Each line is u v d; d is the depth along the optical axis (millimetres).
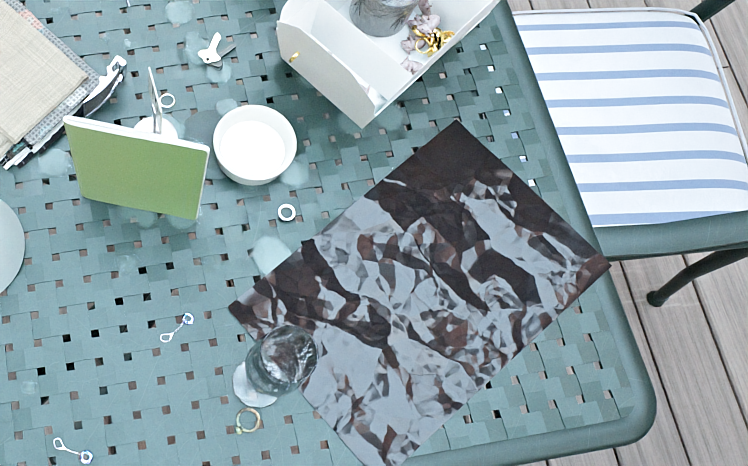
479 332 898
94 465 847
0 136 958
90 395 873
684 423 1576
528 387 881
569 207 954
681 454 1555
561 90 1294
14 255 900
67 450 852
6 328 897
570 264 927
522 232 940
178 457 852
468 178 963
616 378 885
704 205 1230
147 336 896
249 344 894
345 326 899
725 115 1289
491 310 907
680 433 1576
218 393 875
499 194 956
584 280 920
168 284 917
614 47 1323
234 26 1037
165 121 983
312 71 966
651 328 1642
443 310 906
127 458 850
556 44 1324
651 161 1252
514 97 1005
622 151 1258
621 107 1285
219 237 938
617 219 1222
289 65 1018
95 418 865
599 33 1334
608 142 1264
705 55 1326
